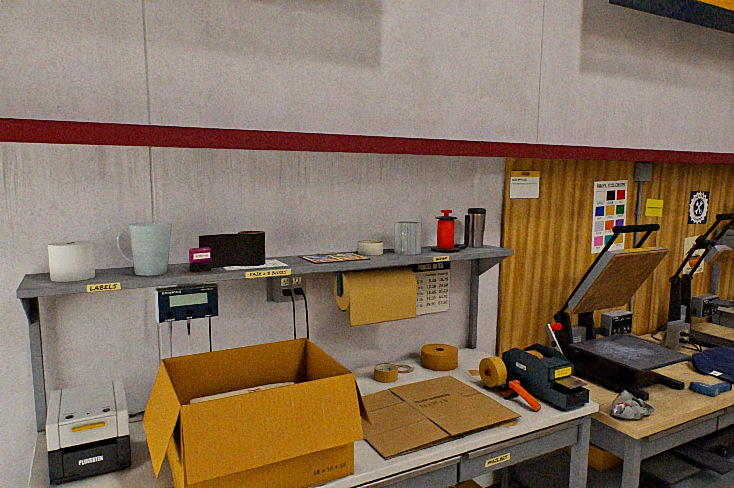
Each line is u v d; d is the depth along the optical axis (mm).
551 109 2691
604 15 2790
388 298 2075
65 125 1517
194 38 1838
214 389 1624
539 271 2753
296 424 1344
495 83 2498
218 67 1888
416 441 1648
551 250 2776
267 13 1948
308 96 2063
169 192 1862
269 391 1332
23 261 1678
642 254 2381
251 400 1307
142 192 1820
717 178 3431
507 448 1801
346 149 1951
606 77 2856
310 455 1414
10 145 1624
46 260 1708
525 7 2527
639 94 3004
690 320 3210
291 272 1822
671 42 3082
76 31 1669
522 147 2365
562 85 2707
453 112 2403
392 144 2042
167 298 1711
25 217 1666
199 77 1862
